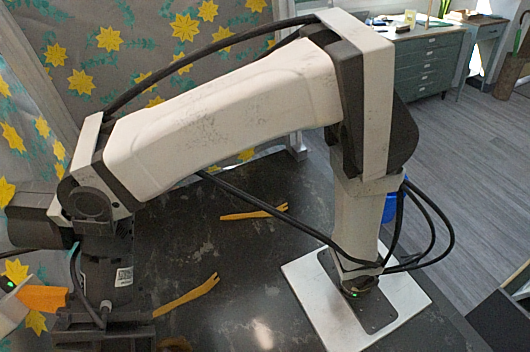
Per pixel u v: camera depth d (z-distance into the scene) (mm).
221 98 188
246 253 615
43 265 369
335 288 519
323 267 550
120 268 254
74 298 252
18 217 210
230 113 194
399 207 288
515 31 2268
